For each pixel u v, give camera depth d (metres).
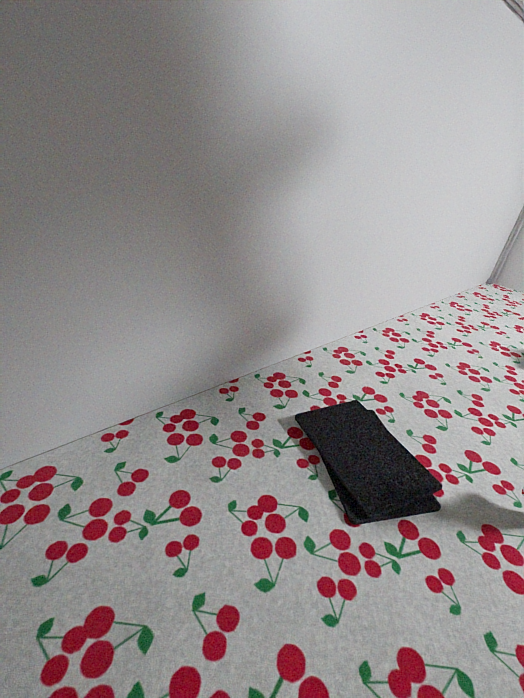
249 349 0.556
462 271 1.027
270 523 0.358
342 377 0.608
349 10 0.388
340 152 0.482
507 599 0.318
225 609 0.287
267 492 0.389
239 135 0.374
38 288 0.318
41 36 0.244
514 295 1.146
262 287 0.508
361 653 0.272
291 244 0.505
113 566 0.306
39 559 0.305
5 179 0.267
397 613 0.299
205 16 0.302
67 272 0.327
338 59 0.409
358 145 0.498
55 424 0.395
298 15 0.354
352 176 0.521
